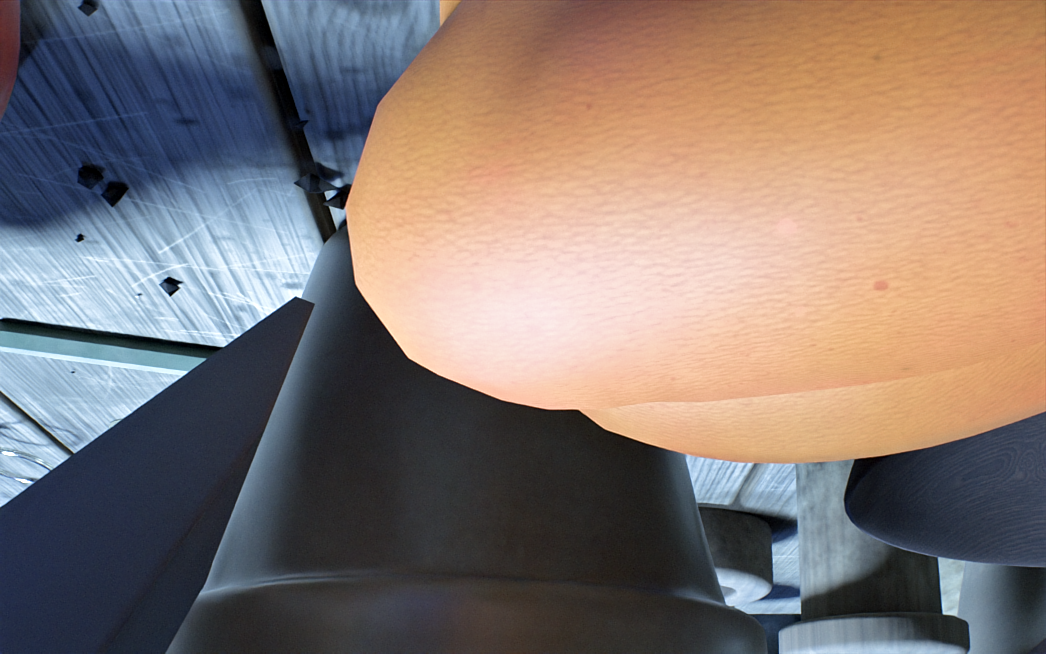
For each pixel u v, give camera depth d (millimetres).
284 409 224
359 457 206
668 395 114
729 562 456
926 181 94
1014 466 299
